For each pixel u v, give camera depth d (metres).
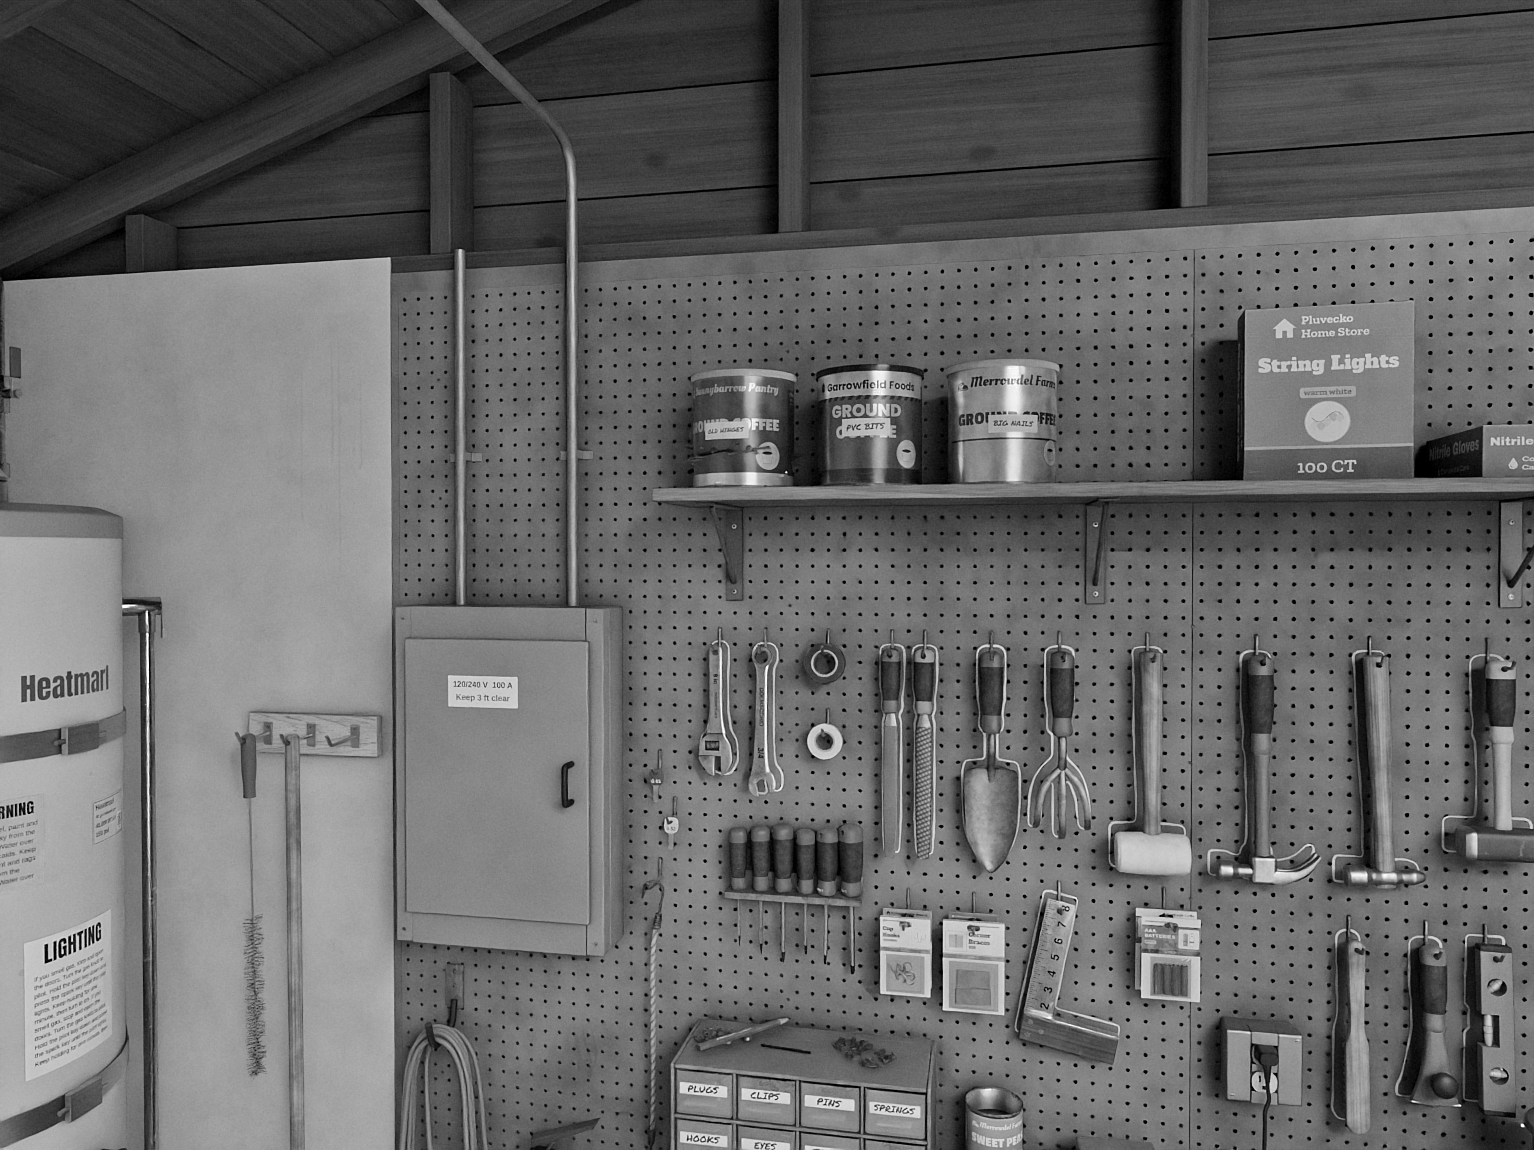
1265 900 1.592
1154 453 1.615
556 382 1.809
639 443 1.779
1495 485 1.326
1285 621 1.581
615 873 1.755
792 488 1.504
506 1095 1.844
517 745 1.719
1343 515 1.564
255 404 1.924
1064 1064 1.655
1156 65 1.696
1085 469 1.636
